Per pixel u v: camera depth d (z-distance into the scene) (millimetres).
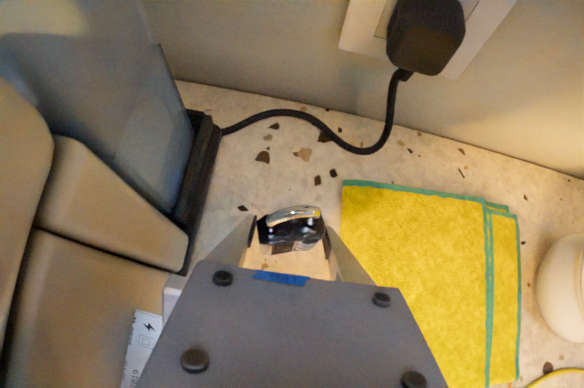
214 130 243
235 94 276
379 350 76
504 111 231
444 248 234
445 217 241
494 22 153
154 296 159
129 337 131
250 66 249
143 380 55
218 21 208
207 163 235
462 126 265
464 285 226
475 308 221
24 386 62
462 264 231
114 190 104
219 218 243
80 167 83
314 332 79
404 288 222
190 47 238
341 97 266
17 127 56
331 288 100
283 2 186
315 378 65
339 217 251
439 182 267
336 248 187
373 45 193
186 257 215
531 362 225
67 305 82
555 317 201
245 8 194
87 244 98
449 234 237
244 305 85
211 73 266
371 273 224
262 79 263
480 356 210
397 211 239
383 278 223
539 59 175
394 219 237
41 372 69
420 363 72
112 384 116
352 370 68
